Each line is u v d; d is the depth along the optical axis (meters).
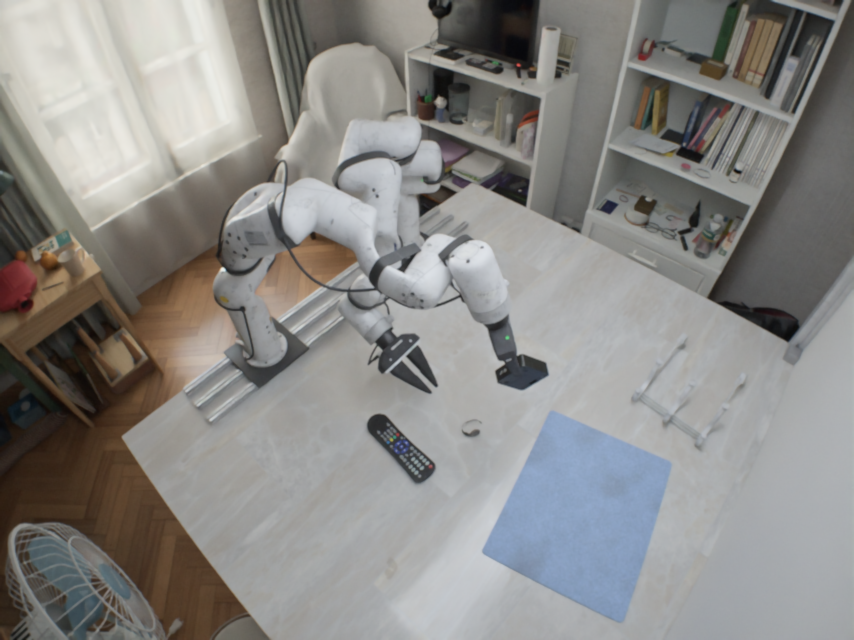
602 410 1.235
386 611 0.938
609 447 1.162
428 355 1.366
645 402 1.236
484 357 1.356
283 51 2.505
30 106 1.721
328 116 2.697
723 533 0.988
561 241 1.672
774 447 1.020
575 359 1.344
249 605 0.943
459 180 2.545
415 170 1.301
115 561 1.693
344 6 2.658
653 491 1.083
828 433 0.746
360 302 1.141
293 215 0.787
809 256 1.801
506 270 1.582
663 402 1.243
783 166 1.680
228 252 1.009
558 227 1.723
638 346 1.367
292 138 2.560
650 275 1.555
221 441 1.198
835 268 1.748
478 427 1.215
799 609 0.487
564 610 0.928
